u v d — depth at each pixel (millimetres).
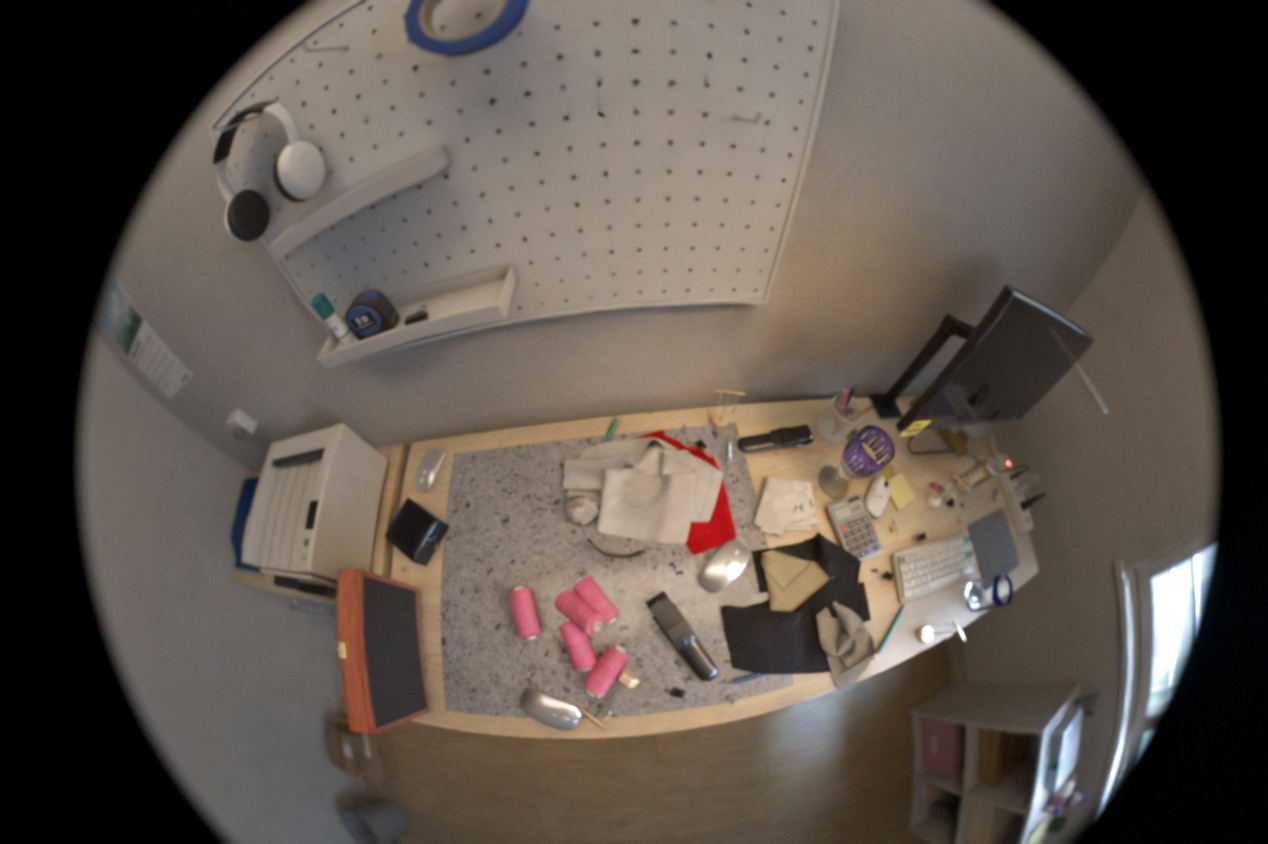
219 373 332
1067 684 328
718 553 590
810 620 543
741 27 128
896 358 688
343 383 524
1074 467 500
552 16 109
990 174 214
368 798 661
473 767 871
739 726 996
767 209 348
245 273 218
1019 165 164
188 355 233
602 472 658
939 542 583
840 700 1011
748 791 853
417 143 199
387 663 365
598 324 545
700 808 826
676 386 731
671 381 713
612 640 538
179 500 329
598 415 797
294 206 181
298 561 446
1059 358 298
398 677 380
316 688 763
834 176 309
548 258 391
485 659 511
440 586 571
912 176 278
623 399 752
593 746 963
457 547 609
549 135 240
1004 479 651
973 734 558
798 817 761
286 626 734
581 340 573
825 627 526
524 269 399
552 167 277
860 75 161
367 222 260
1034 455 685
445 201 279
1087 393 417
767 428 742
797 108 214
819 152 280
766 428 741
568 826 773
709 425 742
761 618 534
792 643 522
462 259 360
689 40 149
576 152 265
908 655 493
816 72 165
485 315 352
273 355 384
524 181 285
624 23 128
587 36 138
